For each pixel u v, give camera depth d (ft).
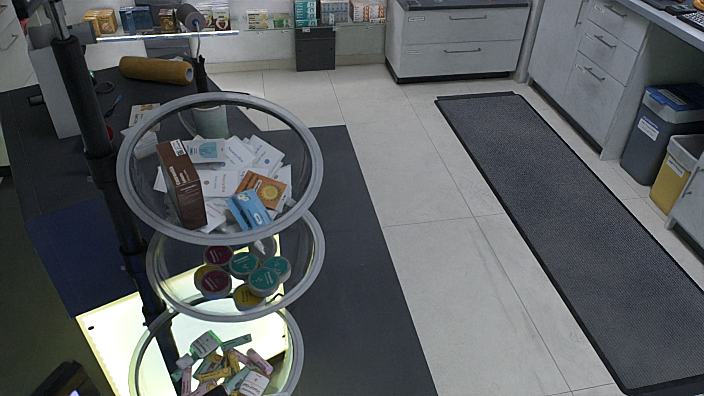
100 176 2.731
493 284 7.521
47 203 3.703
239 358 3.545
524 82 12.707
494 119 11.240
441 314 7.069
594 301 7.283
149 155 4.201
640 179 9.486
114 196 2.854
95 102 2.534
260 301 3.169
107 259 4.121
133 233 3.062
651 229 8.558
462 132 10.777
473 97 12.041
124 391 5.092
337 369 6.360
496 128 10.943
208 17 11.343
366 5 11.806
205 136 4.218
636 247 8.176
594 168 9.915
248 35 12.320
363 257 7.886
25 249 7.813
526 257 7.972
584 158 10.177
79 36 4.857
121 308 4.495
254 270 3.262
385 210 8.769
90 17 10.767
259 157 3.081
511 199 9.060
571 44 10.552
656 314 7.119
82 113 2.514
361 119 11.124
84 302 4.217
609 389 6.220
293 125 3.089
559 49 10.993
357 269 7.688
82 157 4.165
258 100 11.671
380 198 9.020
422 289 7.414
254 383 3.253
